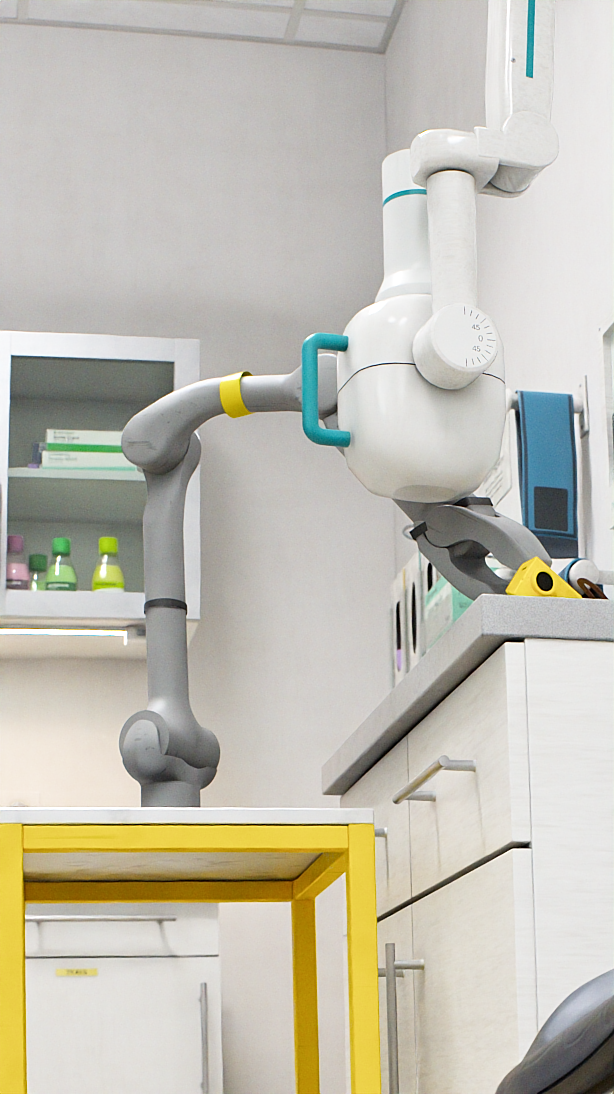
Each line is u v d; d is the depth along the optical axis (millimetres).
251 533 4026
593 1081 1300
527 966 1643
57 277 3969
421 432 1790
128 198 4023
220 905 3941
